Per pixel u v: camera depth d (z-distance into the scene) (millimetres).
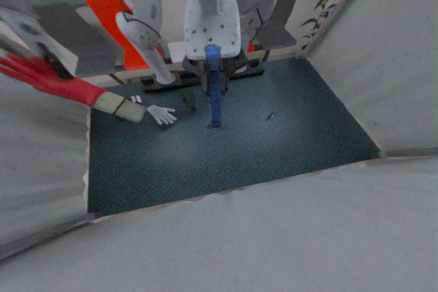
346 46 602
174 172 572
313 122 650
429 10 377
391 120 534
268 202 335
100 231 365
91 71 1140
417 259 116
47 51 284
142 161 591
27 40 261
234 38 170
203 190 544
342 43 613
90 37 1079
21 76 299
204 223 277
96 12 942
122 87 746
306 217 222
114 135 639
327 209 235
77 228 460
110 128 653
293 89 725
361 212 211
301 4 1234
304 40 1660
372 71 536
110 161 593
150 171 575
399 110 501
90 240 322
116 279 173
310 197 313
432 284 97
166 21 1155
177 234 277
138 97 708
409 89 465
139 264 197
